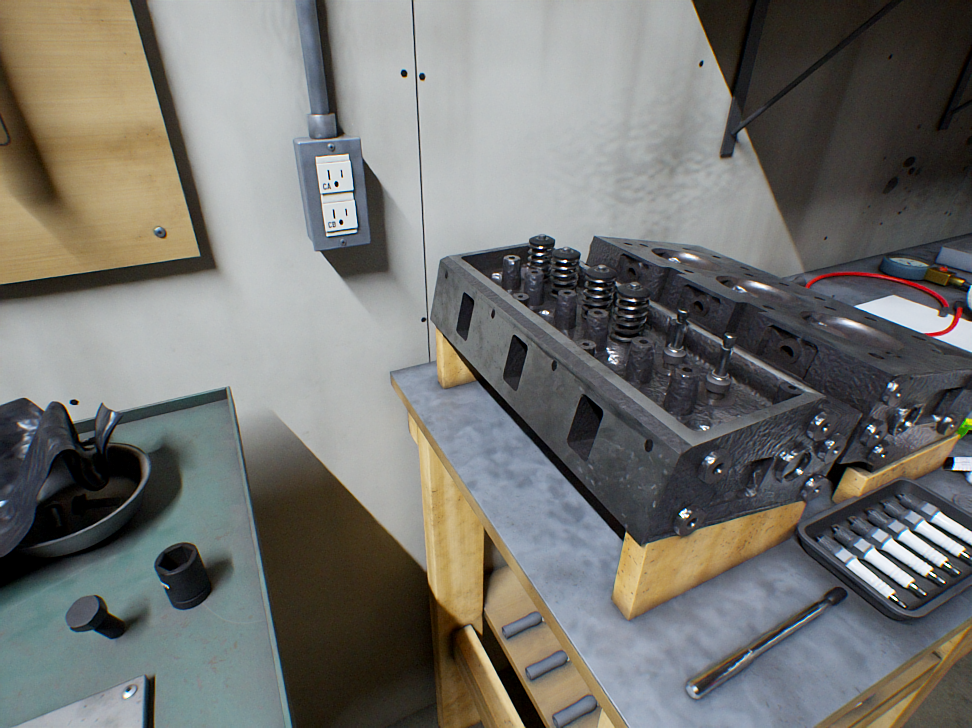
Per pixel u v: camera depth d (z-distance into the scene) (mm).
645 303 486
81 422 530
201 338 606
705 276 616
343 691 1044
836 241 1049
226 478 480
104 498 430
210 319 600
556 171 703
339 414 736
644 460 363
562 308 518
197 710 315
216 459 502
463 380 705
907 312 885
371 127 578
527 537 492
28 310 521
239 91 511
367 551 887
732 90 765
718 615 425
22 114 438
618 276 683
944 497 504
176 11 464
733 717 361
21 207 465
